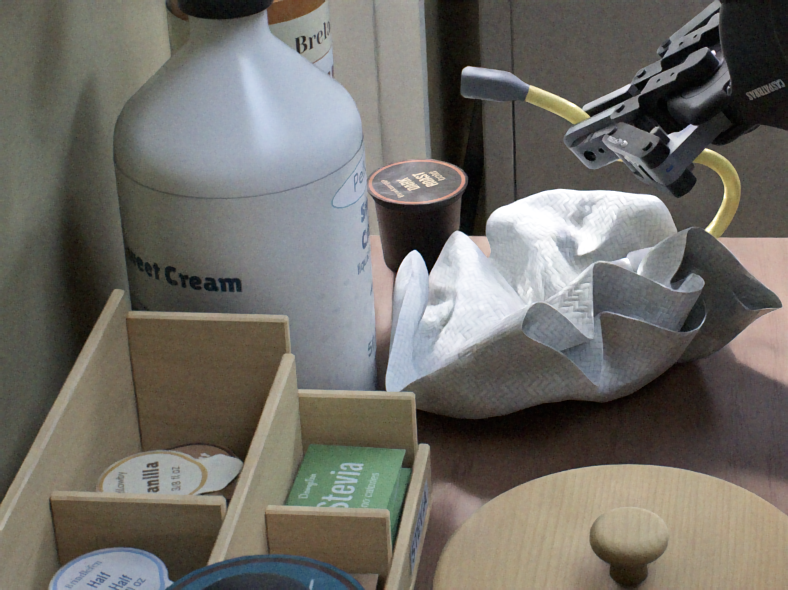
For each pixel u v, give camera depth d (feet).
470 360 2.898
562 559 1.935
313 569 1.515
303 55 3.131
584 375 2.897
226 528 2.406
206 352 2.761
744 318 3.079
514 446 2.987
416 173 3.446
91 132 3.124
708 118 2.785
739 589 1.893
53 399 2.926
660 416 3.054
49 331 2.906
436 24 8.370
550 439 3.003
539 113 8.146
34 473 2.382
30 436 2.816
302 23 3.110
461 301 3.158
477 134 10.365
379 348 3.229
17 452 2.757
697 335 3.131
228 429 2.813
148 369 2.778
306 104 2.800
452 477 2.919
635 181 8.269
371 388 3.034
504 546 1.953
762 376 3.150
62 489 2.488
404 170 3.456
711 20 2.926
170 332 2.750
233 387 2.783
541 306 2.901
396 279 3.213
